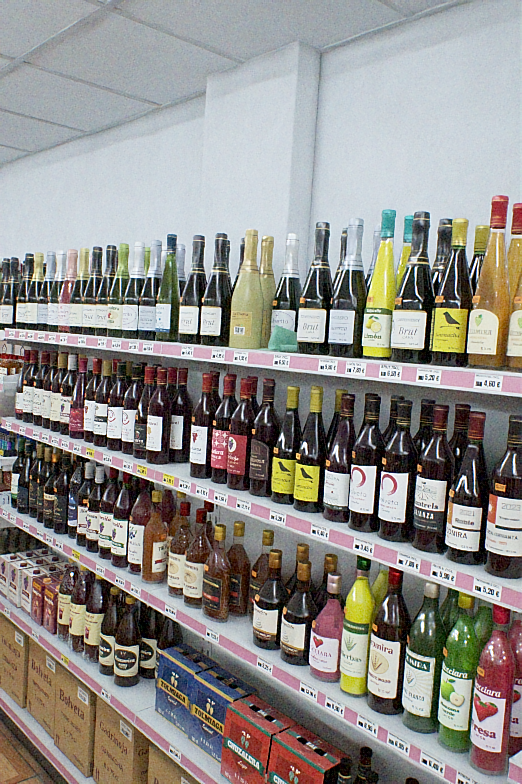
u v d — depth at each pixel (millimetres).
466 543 1351
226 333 1962
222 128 2337
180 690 2060
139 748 2242
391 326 1531
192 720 2001
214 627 1900
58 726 2593
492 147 1713
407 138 1901
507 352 1371
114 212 3057
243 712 1826
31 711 2802
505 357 1331
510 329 1298
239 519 2181
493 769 1314
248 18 1948
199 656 2125
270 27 1996
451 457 1413
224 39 2098
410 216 1578
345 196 2067
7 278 3089
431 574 1378
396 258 1930
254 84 2216
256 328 1849
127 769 2251
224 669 2053
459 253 1393
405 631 1497
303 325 1665
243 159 2257
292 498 1749
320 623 1642
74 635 2494
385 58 1955
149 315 2189
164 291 2130
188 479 1977
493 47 1710
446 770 1355
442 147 1819
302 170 2129
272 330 1898
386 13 1866
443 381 1355
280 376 2040
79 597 2483
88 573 2651
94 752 2424
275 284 1966
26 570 2841
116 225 3044
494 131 1709
